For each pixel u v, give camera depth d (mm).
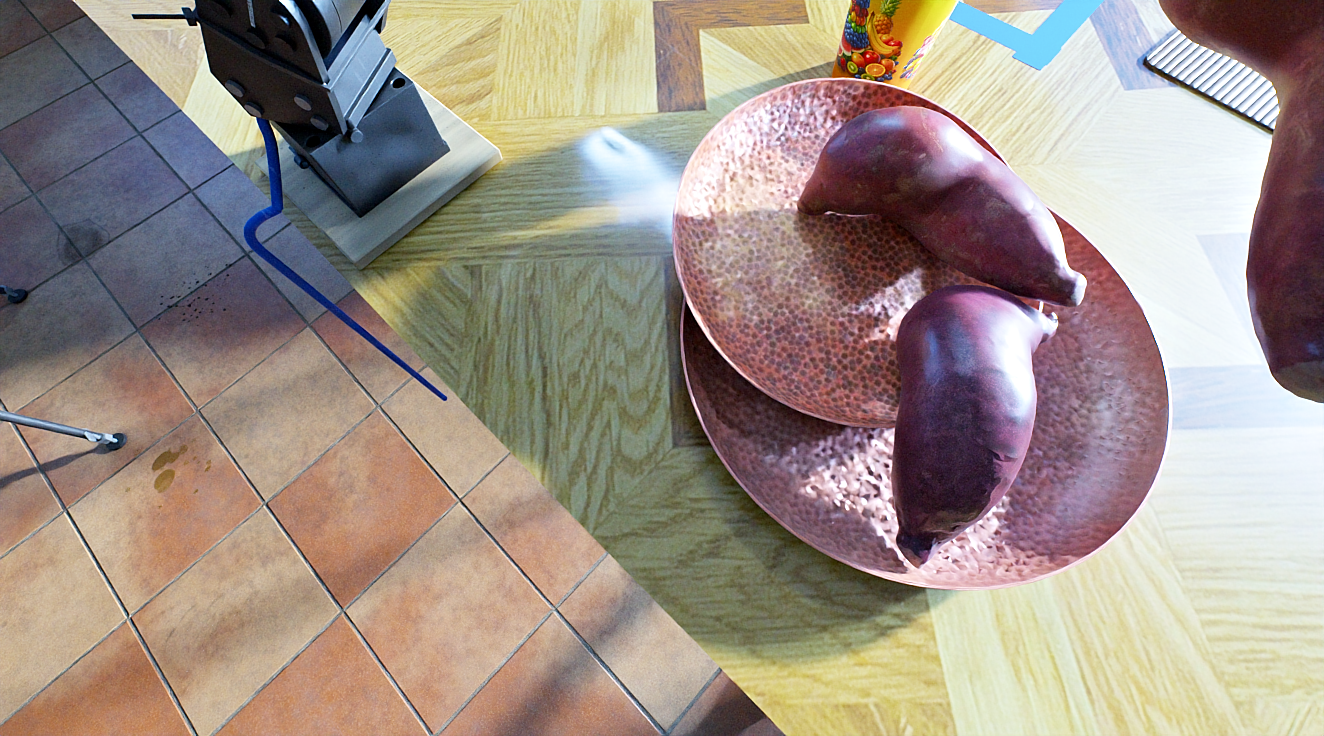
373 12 342
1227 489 325
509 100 464
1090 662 293
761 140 389
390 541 1187
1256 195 403
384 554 1177
